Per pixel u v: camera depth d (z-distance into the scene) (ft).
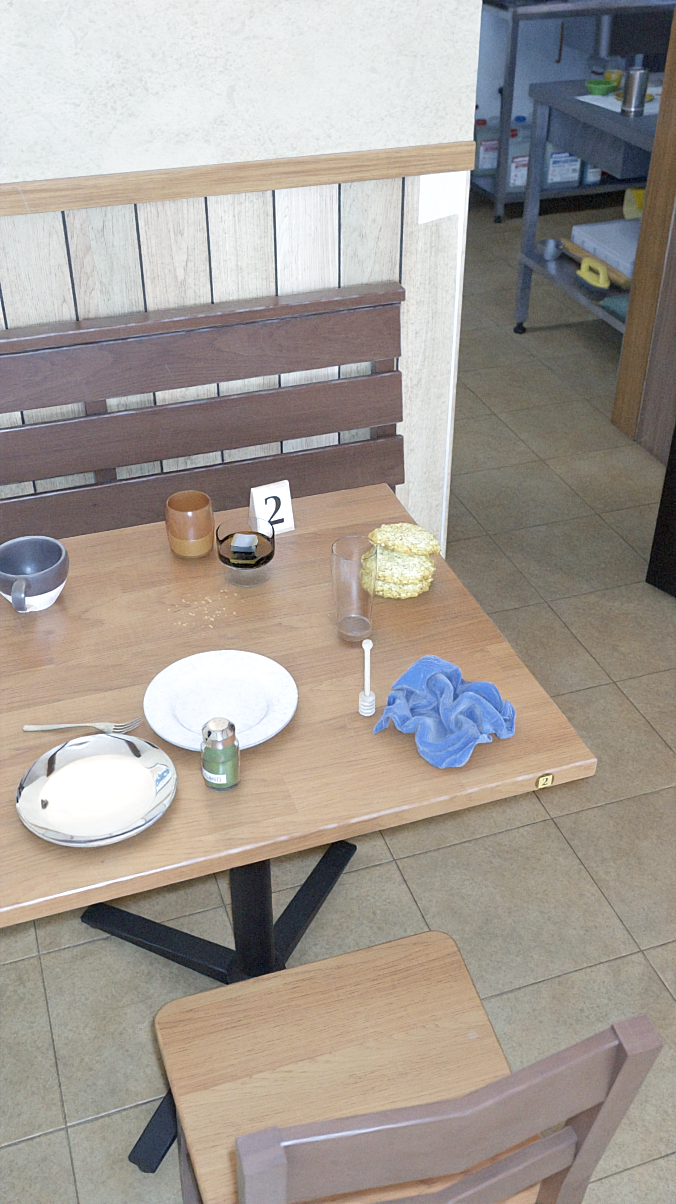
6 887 3.960
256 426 7.237
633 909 6.919
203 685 4.816
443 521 8.429
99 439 6.951
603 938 6.746
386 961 4.822
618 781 7.803
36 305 6.600
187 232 6.650
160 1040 4.527
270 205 6.722
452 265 7.316
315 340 7.129
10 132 6.059
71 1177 5.603
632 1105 5.899
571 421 12.200
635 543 10.242
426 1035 4.538
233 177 6.503
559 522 10.536
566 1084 3.070
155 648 5.050
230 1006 4.648
